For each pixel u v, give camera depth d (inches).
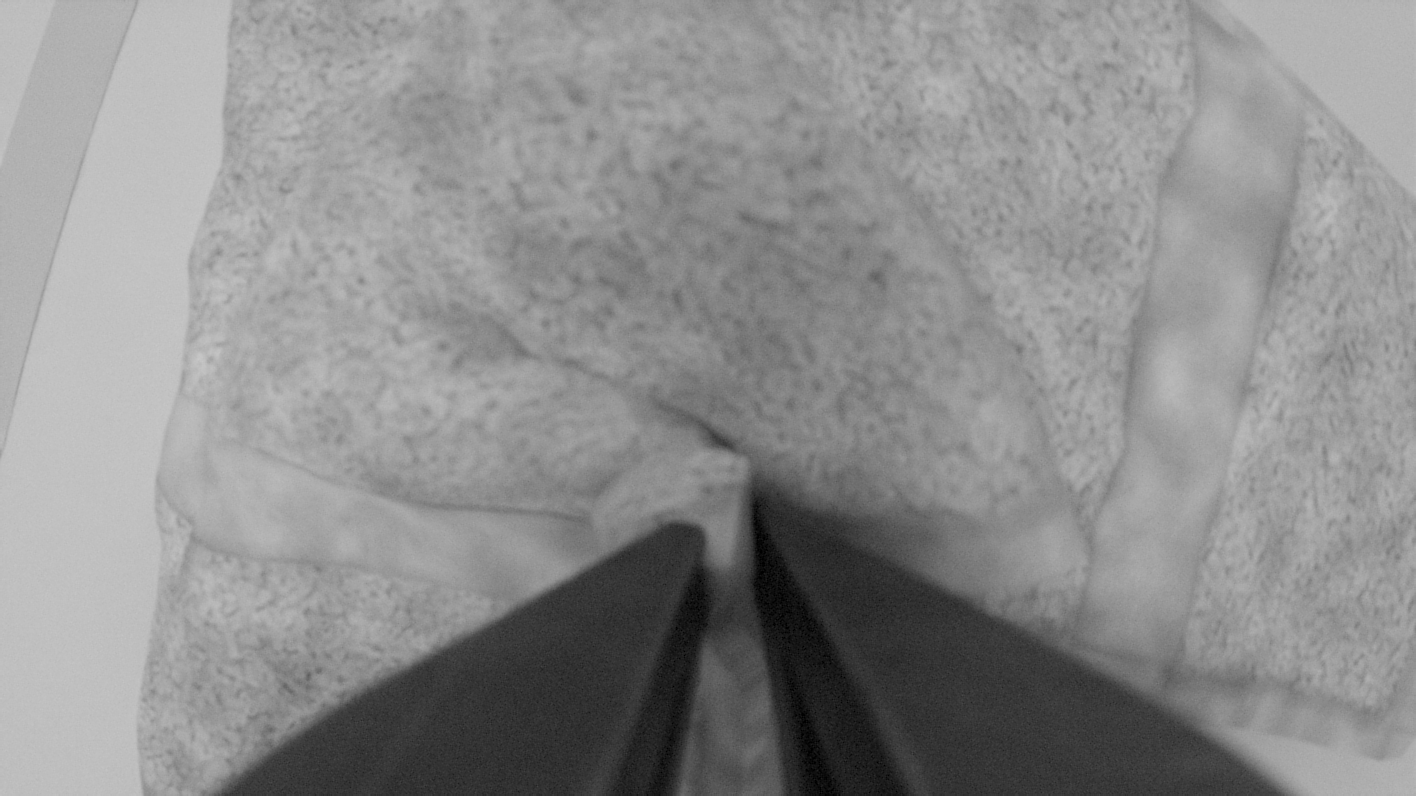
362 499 4.64
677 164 3.01
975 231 3.98
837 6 3.68
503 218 3.67
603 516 3.80
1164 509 3.93
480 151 3.56
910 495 3.18
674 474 3.61
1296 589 3.86
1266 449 3.74
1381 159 3.62
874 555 2.80
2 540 6.79
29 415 6.58
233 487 4.88
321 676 5.26
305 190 4.15
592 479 3.73
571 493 3.92
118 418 6.33
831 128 2.80
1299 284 3.48
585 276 3.54
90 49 6.09
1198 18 3.38
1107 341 3.91
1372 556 3.71
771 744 5.21
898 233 2.74
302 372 4.08
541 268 3.66
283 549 5.01
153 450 6.26
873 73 3.82
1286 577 3.85
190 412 5.45
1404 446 3.46
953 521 3.02
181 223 6.02
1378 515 3.63
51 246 6.35
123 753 6.65
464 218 3.84
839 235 2.82
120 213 6.16
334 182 4.06
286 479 4.81
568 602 2.70
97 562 6.52
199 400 5.40
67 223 6.30
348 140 4.04
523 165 3.43
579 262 3.52
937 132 3.89
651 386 3.76
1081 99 3.64
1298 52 3.72
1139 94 3.54
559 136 3.25
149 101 6.00
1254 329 3.64
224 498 4.94
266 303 4.20
